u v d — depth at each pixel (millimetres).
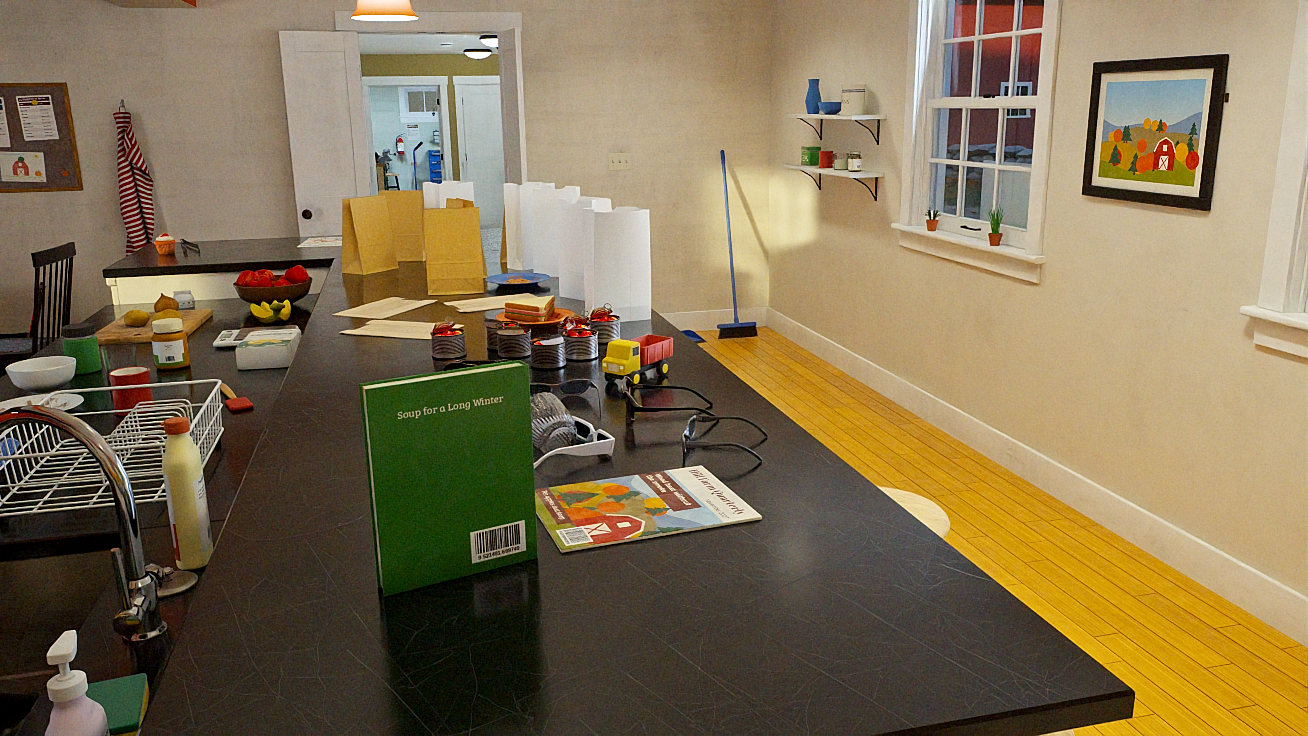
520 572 1195
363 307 2776
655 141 6778
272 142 6191
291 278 3474
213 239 6239
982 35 4529
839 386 5722
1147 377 3542
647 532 1289
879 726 891
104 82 5889
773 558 1222
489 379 1149
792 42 6453
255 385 2504
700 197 6948
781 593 1135
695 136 6838
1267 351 3034
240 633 1065
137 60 5904
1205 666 2866
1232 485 3205
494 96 14101
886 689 947
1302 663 2874
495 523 1192
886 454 4615
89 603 1661
